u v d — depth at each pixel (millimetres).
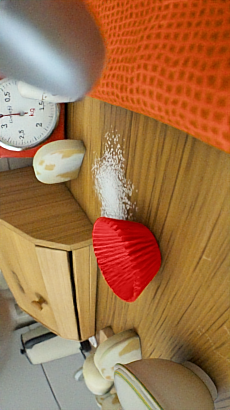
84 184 293
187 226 136
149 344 227
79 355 743
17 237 292
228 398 120
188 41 69
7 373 627
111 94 123
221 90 59
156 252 162
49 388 612
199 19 63
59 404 566
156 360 148
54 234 274
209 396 116
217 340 126
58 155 246
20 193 346
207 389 123
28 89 208
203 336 139
